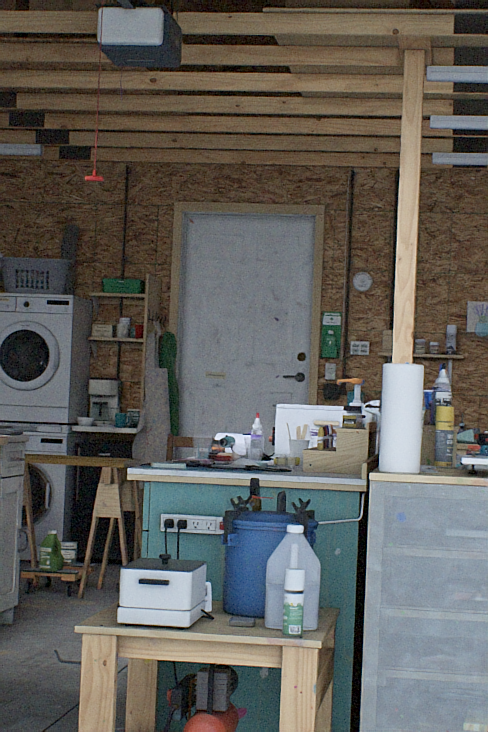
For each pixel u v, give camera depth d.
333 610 4.543
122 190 10.774
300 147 9.798
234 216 10.746
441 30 6.658
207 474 4.728
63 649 6.719
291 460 5.517
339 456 5.021
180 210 10.698
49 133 10.015
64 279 10.342
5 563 7.185
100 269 10.779
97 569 9.906
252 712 4.709
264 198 10.641
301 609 3.995
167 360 10.490
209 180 10.695
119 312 10.753
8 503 7.196
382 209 10.531
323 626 4.203
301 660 3.955
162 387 10.257
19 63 8.015
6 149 10.036
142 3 5.954
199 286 10.799
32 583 8.545
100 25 5.948
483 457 4.099
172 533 4.758
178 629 4.033
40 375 10.127
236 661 4.015
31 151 10.013
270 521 4.331
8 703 5.496
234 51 7.394
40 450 10.149
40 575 8.618
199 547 4.745
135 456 10.177
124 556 8.390
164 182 10.737
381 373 10.500
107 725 4.017
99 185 10.797
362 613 5.124
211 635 3.977
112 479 8.413
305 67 7.821
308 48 7.347
